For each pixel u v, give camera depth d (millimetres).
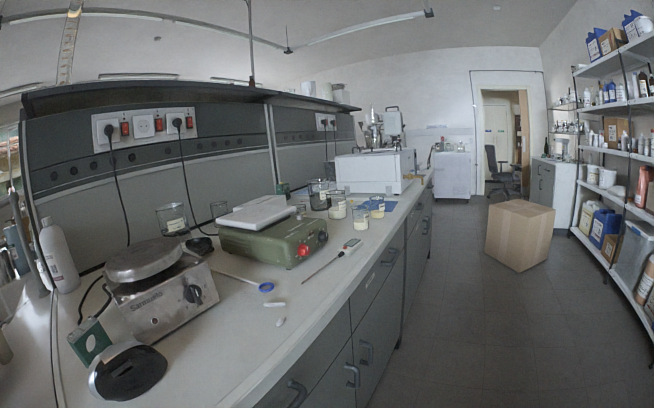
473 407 703
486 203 3627
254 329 337
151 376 206
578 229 1737
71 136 438
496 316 1242
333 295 411
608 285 967
